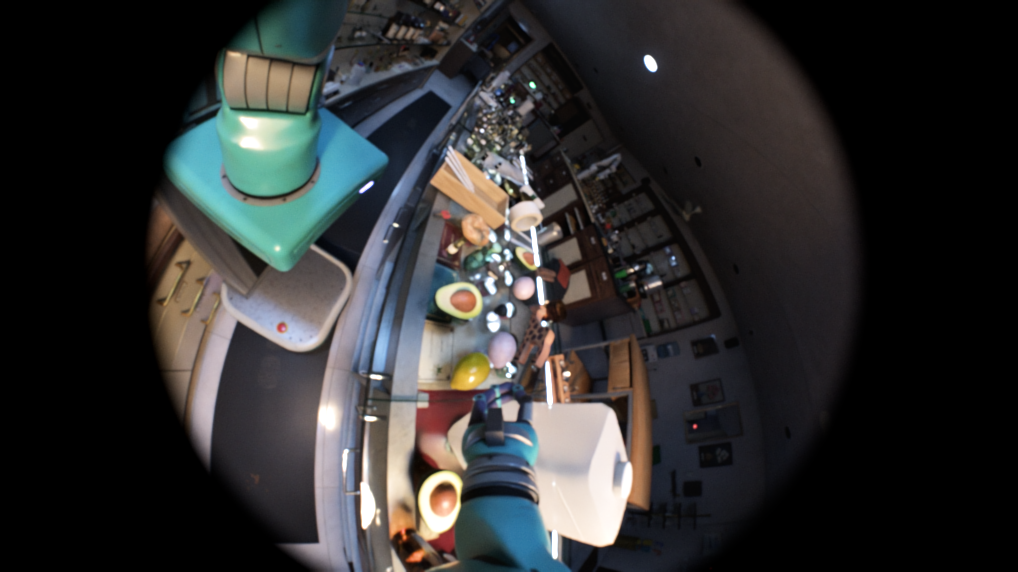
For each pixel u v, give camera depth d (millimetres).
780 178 623
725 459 1366
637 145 3866
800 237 600
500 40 6152
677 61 911
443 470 195
